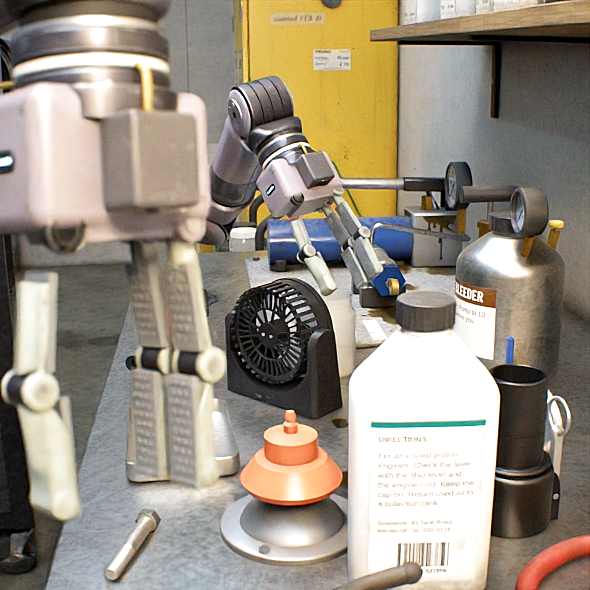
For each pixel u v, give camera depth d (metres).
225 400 0.965
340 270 1.592
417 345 0.591
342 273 1.570
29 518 2.204
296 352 0.963
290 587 0.656
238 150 1.091
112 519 0.757
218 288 1.513
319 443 0.905
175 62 5.416
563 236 1.386
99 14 0.317
